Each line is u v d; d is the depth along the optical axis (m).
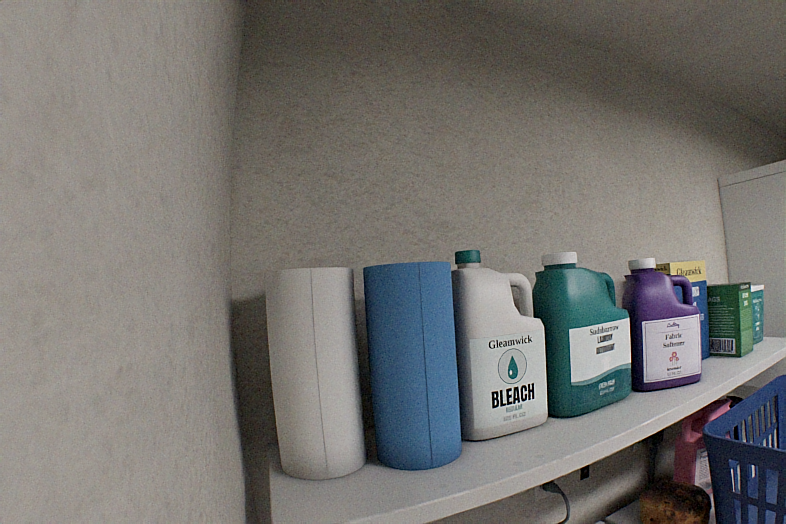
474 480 0.471
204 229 0.362
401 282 0.530
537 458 0.518
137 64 0.144
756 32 0.894
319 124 0.710
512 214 0.871
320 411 0.494
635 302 0.768
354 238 0.720
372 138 0.751
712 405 0.883
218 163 0.461
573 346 0.671
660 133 1.158
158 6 0.160
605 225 0.995
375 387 0.546
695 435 0.879
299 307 0.500
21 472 0.058
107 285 0.123
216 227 0.452
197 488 0.227
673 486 0.781
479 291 0.626
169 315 0.216
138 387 0.148
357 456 0.521
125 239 0.144
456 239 0.807
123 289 0.140
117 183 0.134
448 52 0.844
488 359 0.612
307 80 0.706
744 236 1.208
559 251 0.918
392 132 0.770
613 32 0.984
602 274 0.742
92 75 0.101
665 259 1.100
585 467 0.897
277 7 0.688
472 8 0.887
